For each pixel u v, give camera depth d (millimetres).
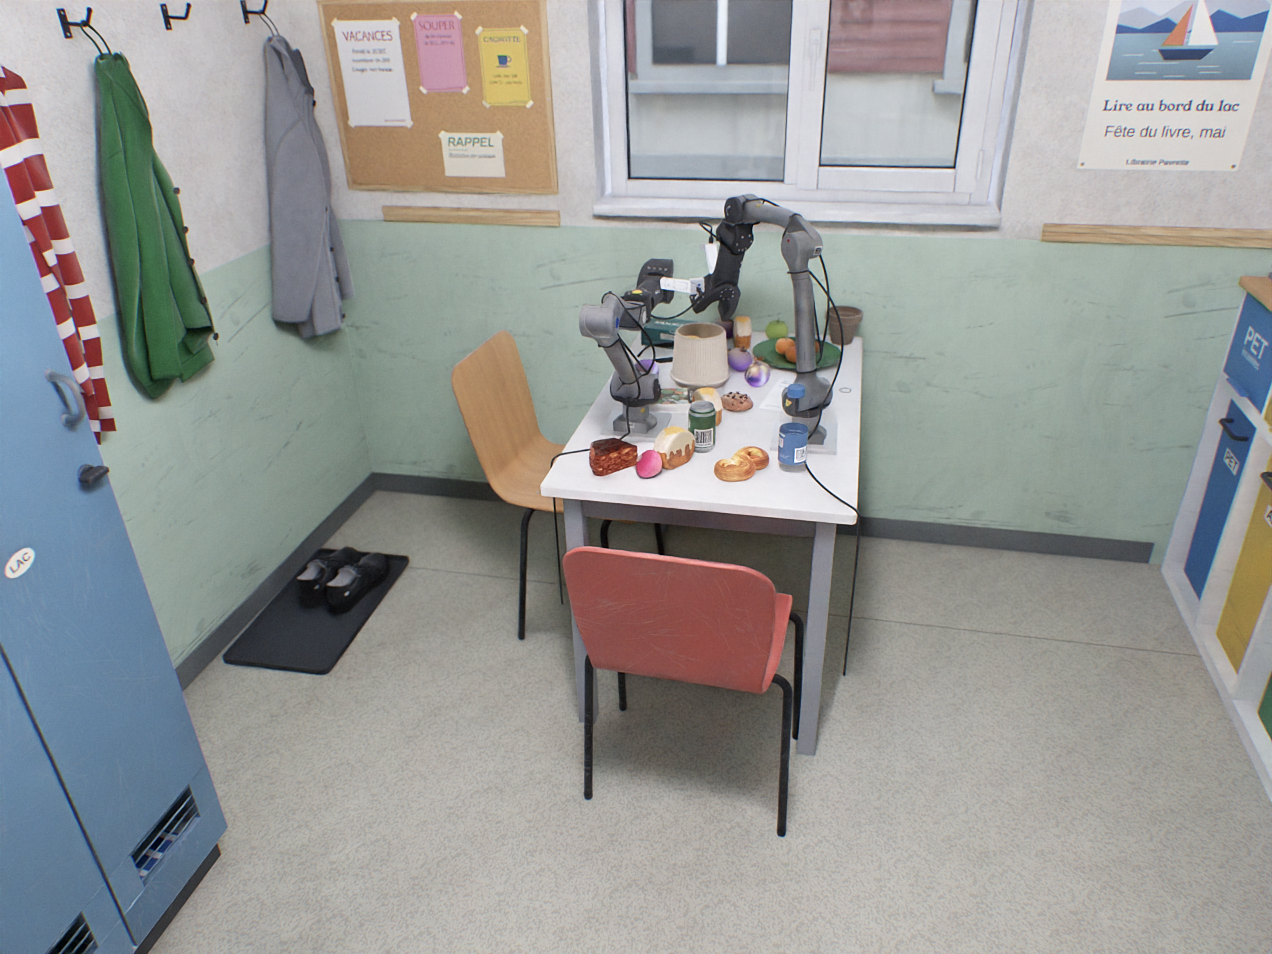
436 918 1944
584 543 2167
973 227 2665
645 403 2253
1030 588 2929
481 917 1944
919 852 2062
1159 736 2355
